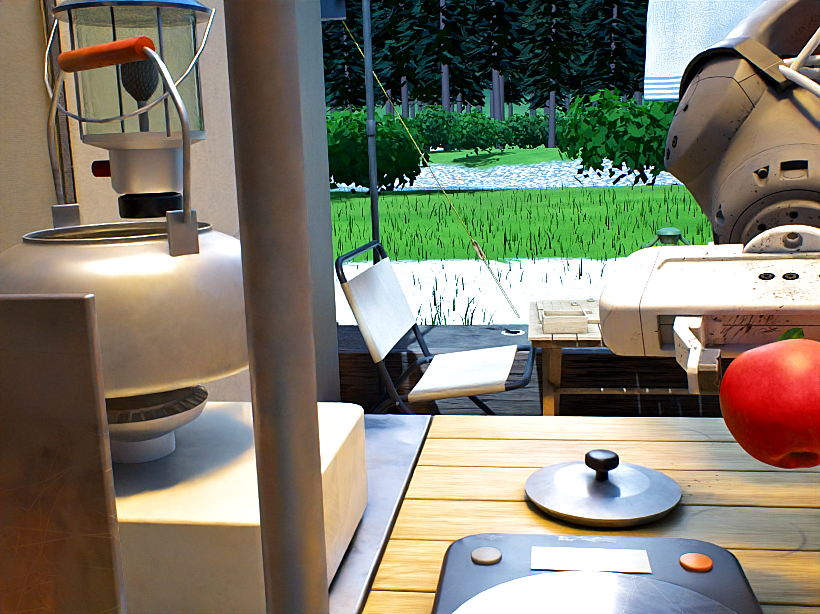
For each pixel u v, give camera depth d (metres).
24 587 0.213
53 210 0.487
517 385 2.428
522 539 0.467
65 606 0.212
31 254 0.410
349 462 0.499
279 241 0.195
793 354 0.400
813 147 0.528
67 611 0.212
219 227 1.926
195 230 0.419
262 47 0.187
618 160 16.943
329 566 0.449
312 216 2.800
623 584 0.398
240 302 0.430
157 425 0.443
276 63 0.189
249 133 0.191
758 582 0.454
